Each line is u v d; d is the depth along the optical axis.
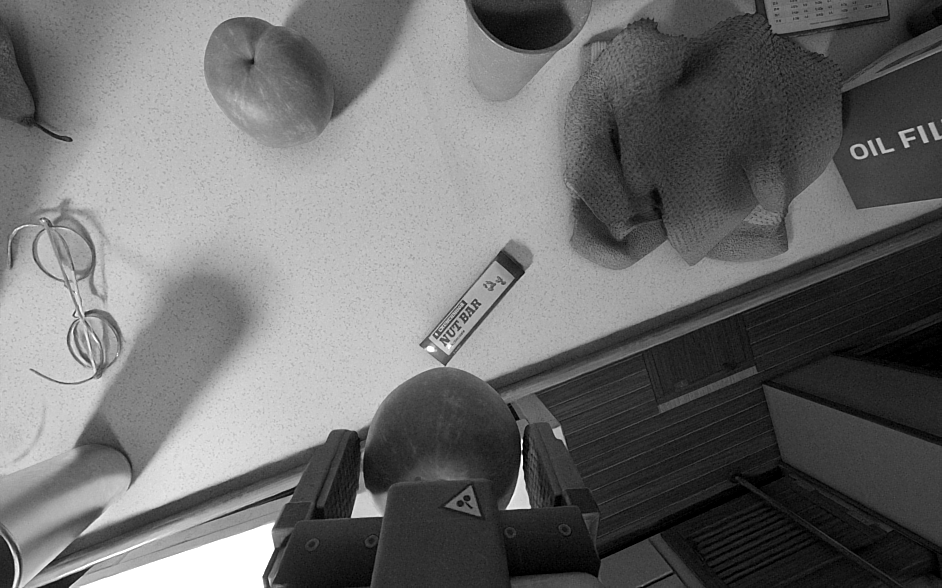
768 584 1.038
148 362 0.302
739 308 0.350
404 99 0.315
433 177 0.323
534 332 0.343
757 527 1.212
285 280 0.312
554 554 0.107
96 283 0.293
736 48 0.265
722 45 0.273
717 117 0.270
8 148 0.280
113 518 0.306
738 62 0.264
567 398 1.311
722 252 0.357
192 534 0.363
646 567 1.202
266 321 0.312
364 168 0.315
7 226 0.283
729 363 1.386
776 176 0.299
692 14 0.344
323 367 0.320
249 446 0.316
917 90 0.292
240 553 0.344
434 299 0.329
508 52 0.227
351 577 0.099
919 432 0.965
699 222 0.310
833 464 1.228
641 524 1.381
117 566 0.341
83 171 0.287
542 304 0.343
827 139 0.315
